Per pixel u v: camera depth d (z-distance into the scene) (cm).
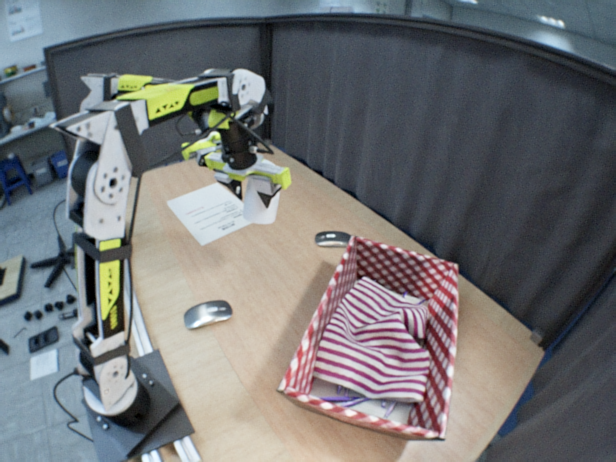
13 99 210.9
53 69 67.6
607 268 39.3
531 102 47.5
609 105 33.2
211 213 92.6
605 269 39.7
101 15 228.8
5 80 180.0
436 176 75.4
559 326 50.8
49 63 65.8
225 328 60.1
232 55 112.0
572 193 46.0
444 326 52.6
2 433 71.7
